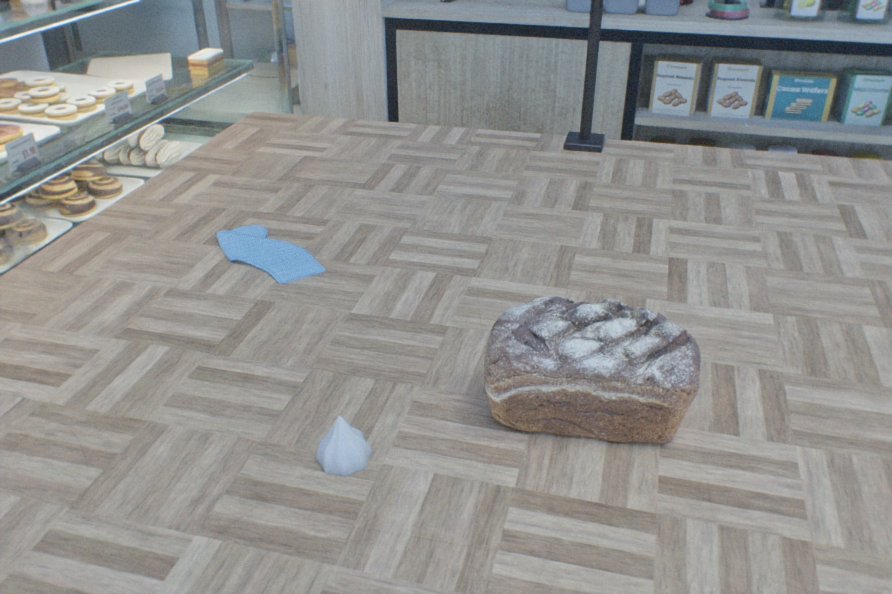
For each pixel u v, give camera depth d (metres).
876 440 0.659
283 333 0.807
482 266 0.927
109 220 1.047
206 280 0.904
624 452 0.649
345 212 1.062
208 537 0.575
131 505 0.603
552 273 0.911
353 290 0.882
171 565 0.553
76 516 0.594
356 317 0.833
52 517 0.593
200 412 0.699
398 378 0.739
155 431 0.677
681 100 1.829
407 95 1.969
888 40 1.600
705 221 1.027
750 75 1.775
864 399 0.706
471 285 0.889
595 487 0.615
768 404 0.701
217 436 0.671
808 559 0.553
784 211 1.052
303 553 0.561
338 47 1.941
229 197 1.109
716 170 1.179
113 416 0.695
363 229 1.016
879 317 0.823
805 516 0.587
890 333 0.797
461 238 0.991
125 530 0.581
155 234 1.009
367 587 0.536
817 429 0.672
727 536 0.571
